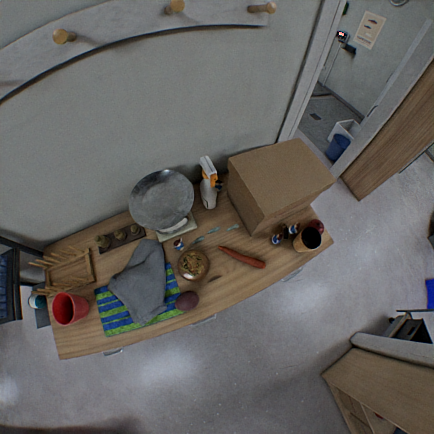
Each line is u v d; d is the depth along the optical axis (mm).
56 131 279
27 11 92
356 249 1414
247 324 1155
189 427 739
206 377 958
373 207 1639
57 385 763
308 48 344
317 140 2117
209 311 487
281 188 454
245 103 462
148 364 984
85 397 765
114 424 684
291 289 1274
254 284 527
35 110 218
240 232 609
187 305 446
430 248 1358
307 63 381
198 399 866
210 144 557
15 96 173
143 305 469
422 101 685
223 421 772
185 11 198
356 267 1331
